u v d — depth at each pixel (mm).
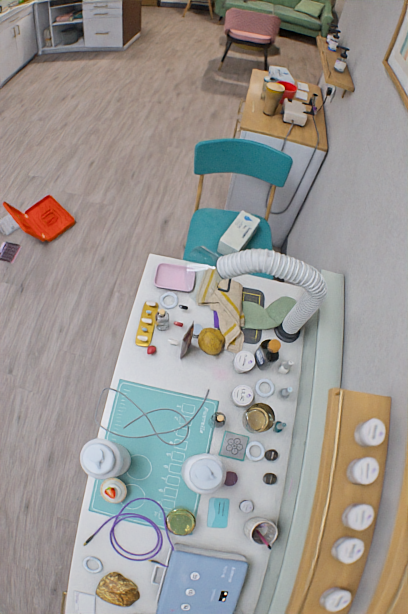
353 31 1058
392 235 730
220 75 2907
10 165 2221
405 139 680
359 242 929
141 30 3369
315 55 3456
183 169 2293
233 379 977
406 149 676
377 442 535
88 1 2334
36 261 1916
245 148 1336
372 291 799
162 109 2576
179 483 849
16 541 1294
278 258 731
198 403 940
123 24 2690
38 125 2425
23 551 1277
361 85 996
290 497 792
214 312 1048
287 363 936
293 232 1861
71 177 2195
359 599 422
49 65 2903
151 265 1097
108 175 2221
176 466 867
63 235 2001
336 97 1321
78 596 673
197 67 2948
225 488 855
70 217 2049
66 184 2166
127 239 2024
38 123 2436
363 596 417
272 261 727
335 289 978
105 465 641
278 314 1058
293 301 1087
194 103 2646
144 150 2346
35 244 1961
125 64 2907
